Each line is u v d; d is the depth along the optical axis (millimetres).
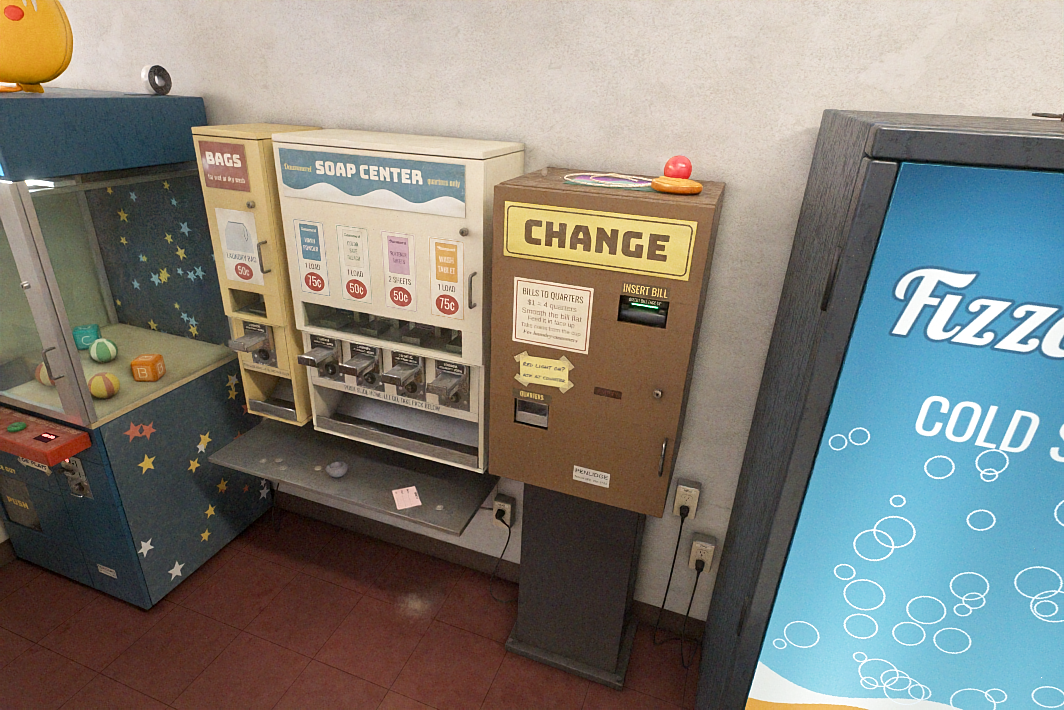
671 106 1546
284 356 1997
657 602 2185
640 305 1391
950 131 692
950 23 1293
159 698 1903
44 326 1703
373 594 2316
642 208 1287
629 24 1509
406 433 2047
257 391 2174
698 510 1976
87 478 1972
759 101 1473
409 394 1871
